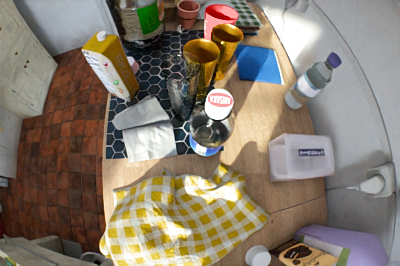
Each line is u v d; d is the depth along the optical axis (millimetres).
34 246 473
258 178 383
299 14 430
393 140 187
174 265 255
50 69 1352
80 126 1282
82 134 1262
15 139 1072
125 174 360
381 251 105
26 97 995
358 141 295
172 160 382
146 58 470
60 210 1011
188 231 299
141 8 308
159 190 303
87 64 1508
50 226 931
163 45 492
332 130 392
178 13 464
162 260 264
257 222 283
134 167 368
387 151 196
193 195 341
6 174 844
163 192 303
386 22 139
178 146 392
